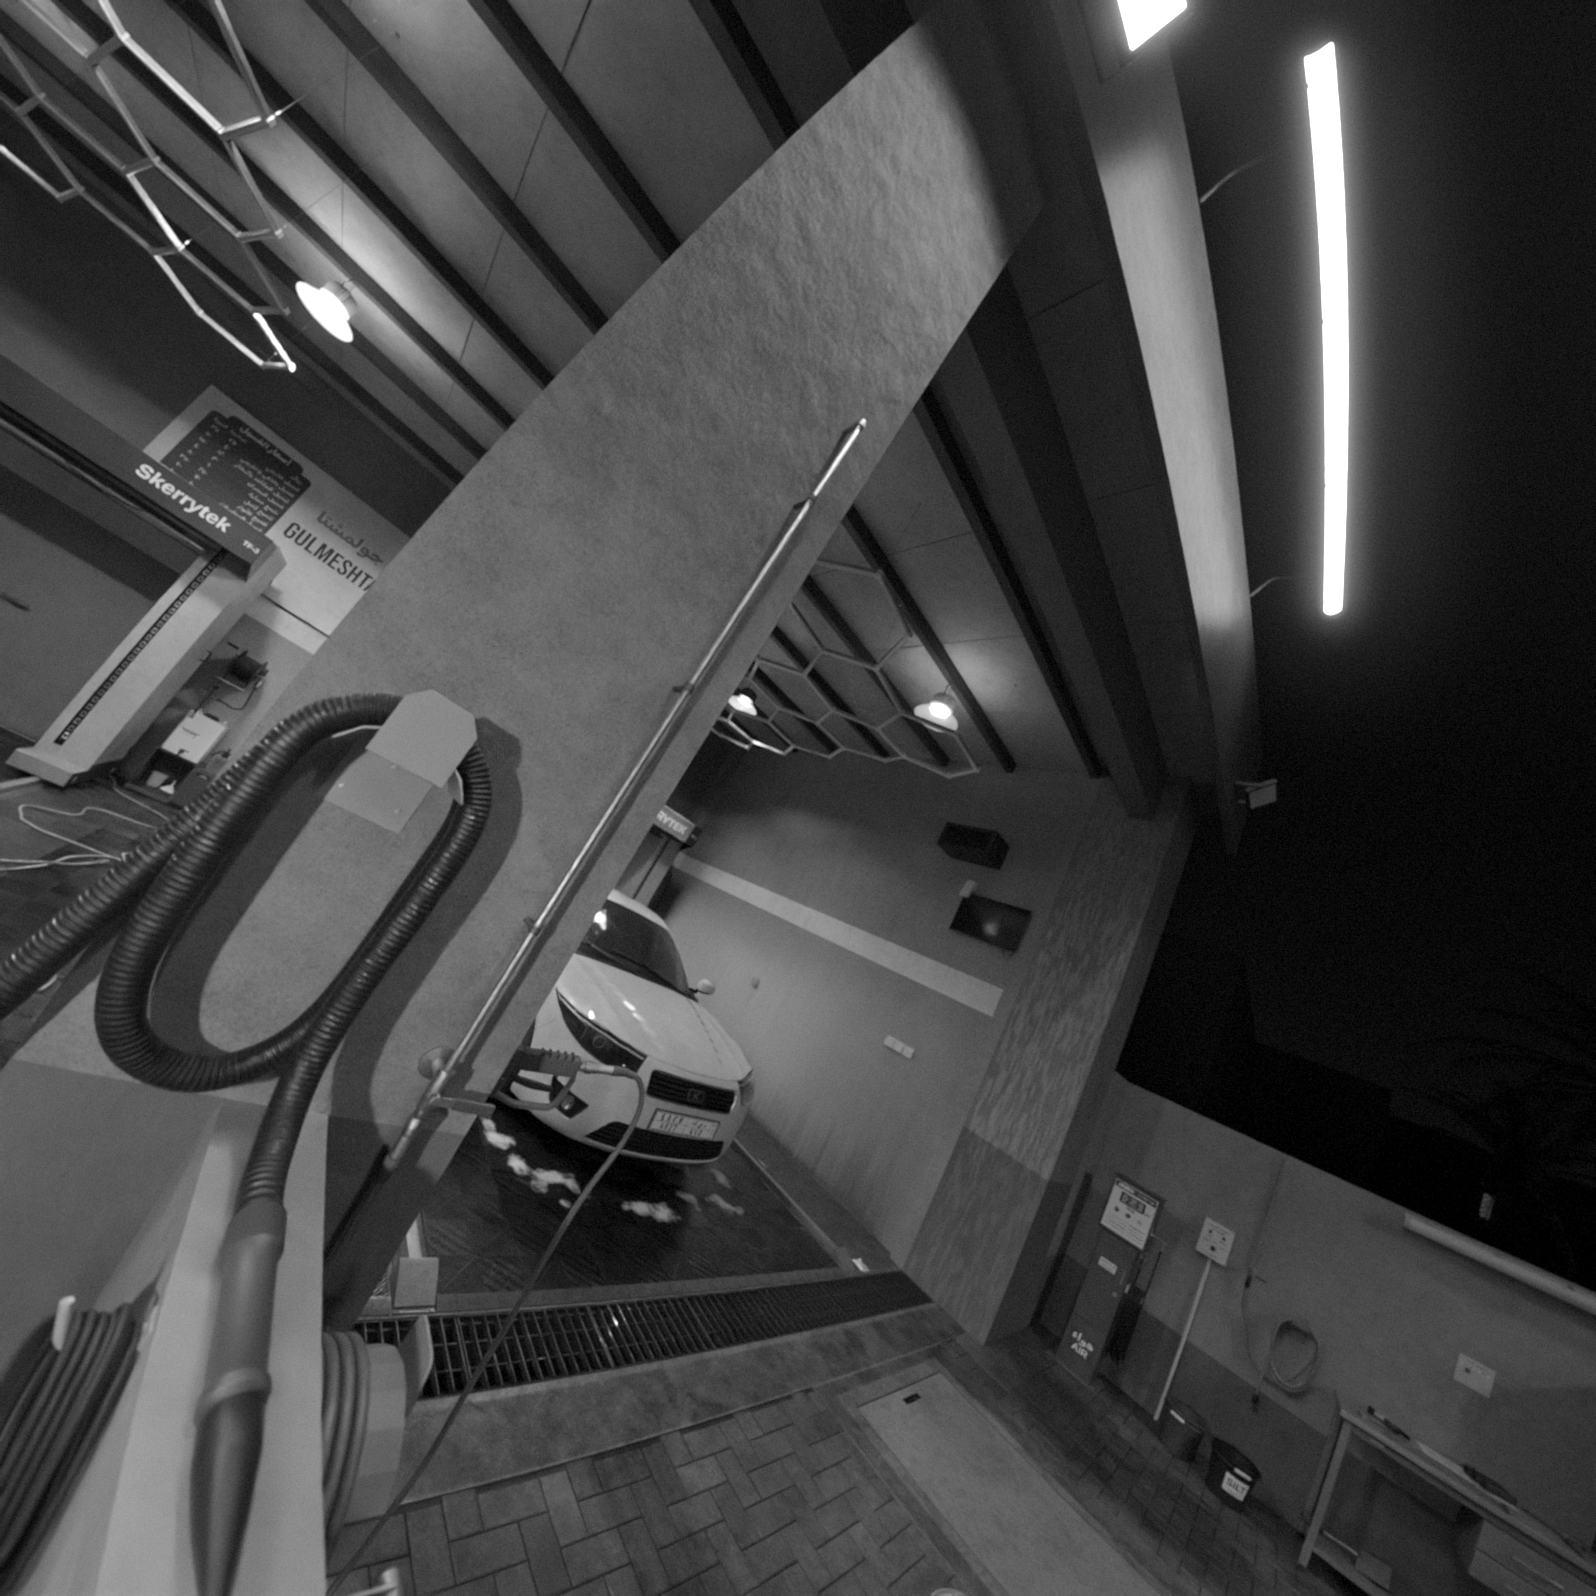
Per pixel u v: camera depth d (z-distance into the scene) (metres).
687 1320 2.459
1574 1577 2.044
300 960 0.764
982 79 1.391
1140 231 1.807
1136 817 4.709
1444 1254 3.201
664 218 2.626
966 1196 4.064
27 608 4.506
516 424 0.835
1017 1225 3.769
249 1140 0.684
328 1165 0.821
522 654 0.899
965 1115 4.372
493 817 0.909
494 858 0.920
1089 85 1.473
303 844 0.748
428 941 0.872
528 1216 2.551
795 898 7.078
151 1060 0.607
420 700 0.693
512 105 2.419
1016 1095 4.214
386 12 2.226
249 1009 0.733
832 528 1.294
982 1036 4.709
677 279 0.958
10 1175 0.591
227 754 5.351
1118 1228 4.011
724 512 1.100
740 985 6.893
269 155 3.224
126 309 4.549
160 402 4.833
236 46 1.835
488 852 0.912
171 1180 0.691
